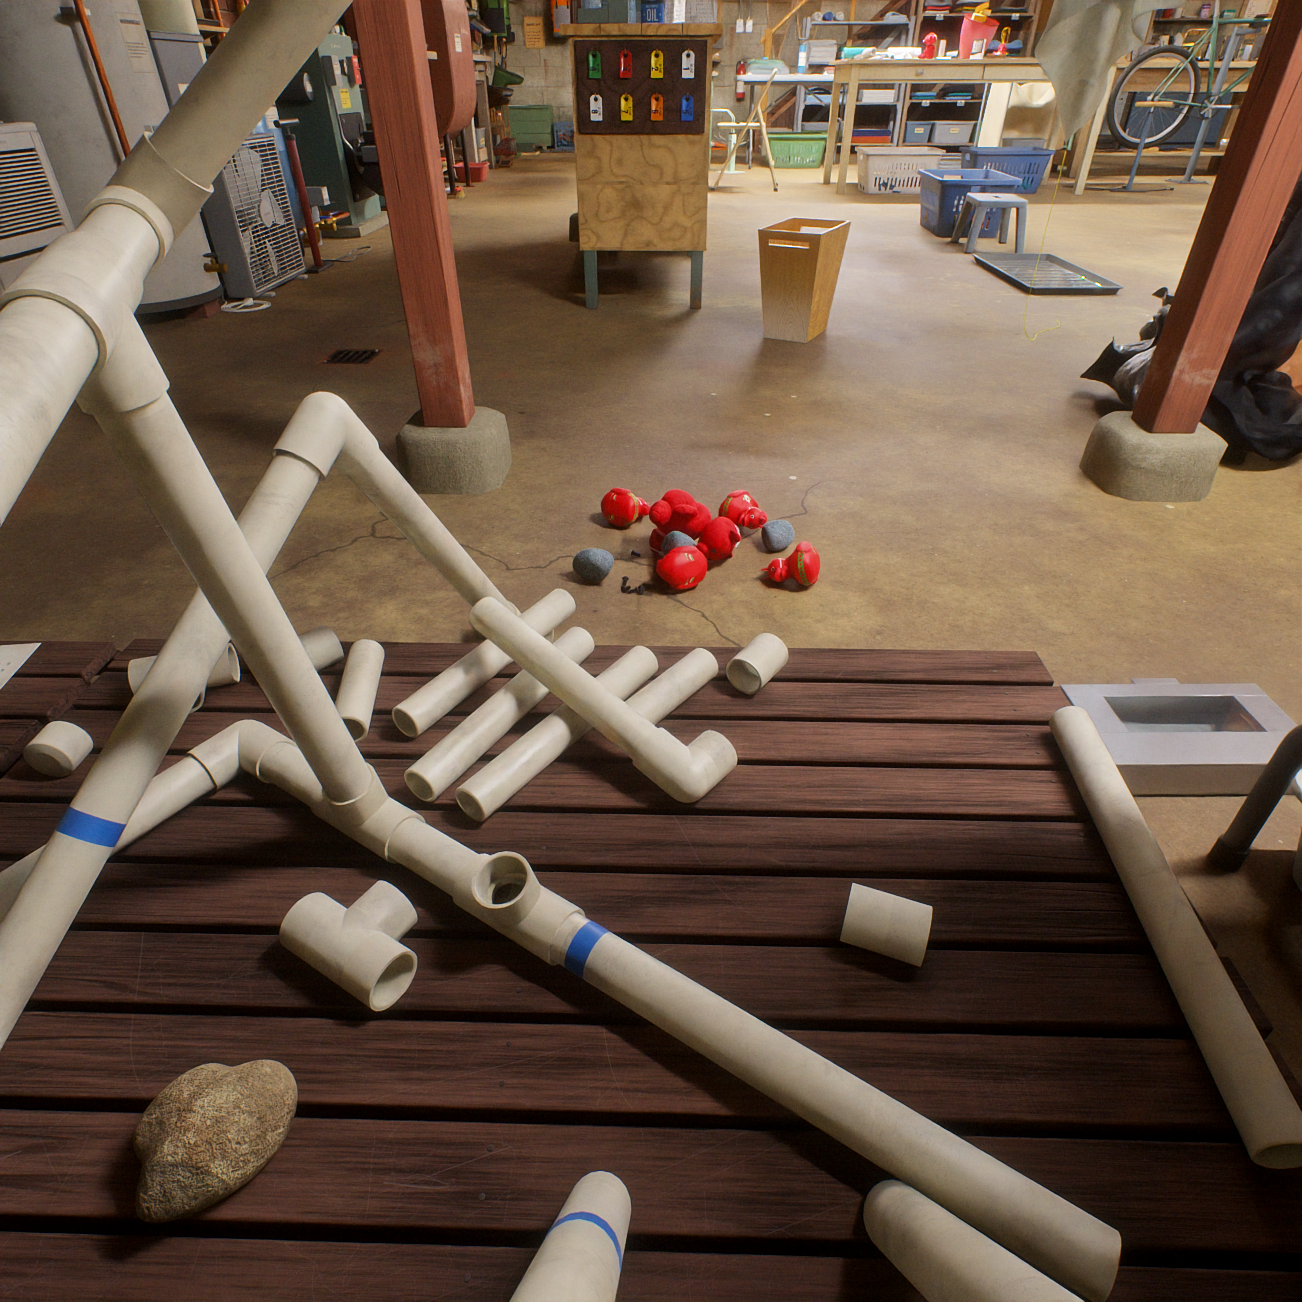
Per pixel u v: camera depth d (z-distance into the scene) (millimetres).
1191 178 6880
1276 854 885
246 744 834
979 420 2010
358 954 631
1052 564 1414
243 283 3062
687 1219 525
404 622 1265
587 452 1840
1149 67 6434
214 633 671
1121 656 1188
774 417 2030
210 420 2016
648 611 1290
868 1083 596
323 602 1313
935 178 4209
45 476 1732
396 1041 623
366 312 2950
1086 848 778
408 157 1360
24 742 918
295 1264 506
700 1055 614
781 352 2512
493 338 2652
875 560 1426
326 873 755
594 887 741
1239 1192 538
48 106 2351
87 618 1275
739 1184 542
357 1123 574
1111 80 5519
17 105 2346
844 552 1450
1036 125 6523
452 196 5878
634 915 717
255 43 529
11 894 691
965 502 1621
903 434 1931
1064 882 762
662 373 2334
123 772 625
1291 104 1286
